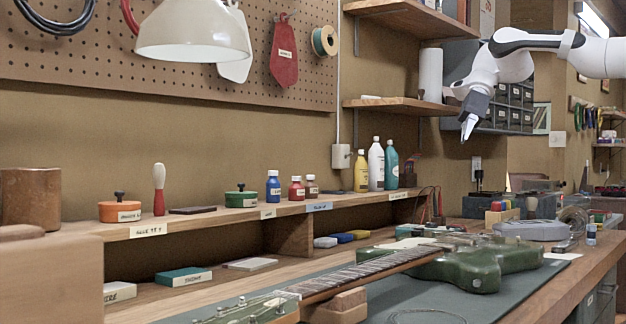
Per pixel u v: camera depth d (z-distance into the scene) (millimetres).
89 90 1028
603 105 5593
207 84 1234
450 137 2421
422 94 1925
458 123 2269
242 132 1362
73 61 977
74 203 1011
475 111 1682
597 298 1600
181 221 1016
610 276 1790
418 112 1942
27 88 936
